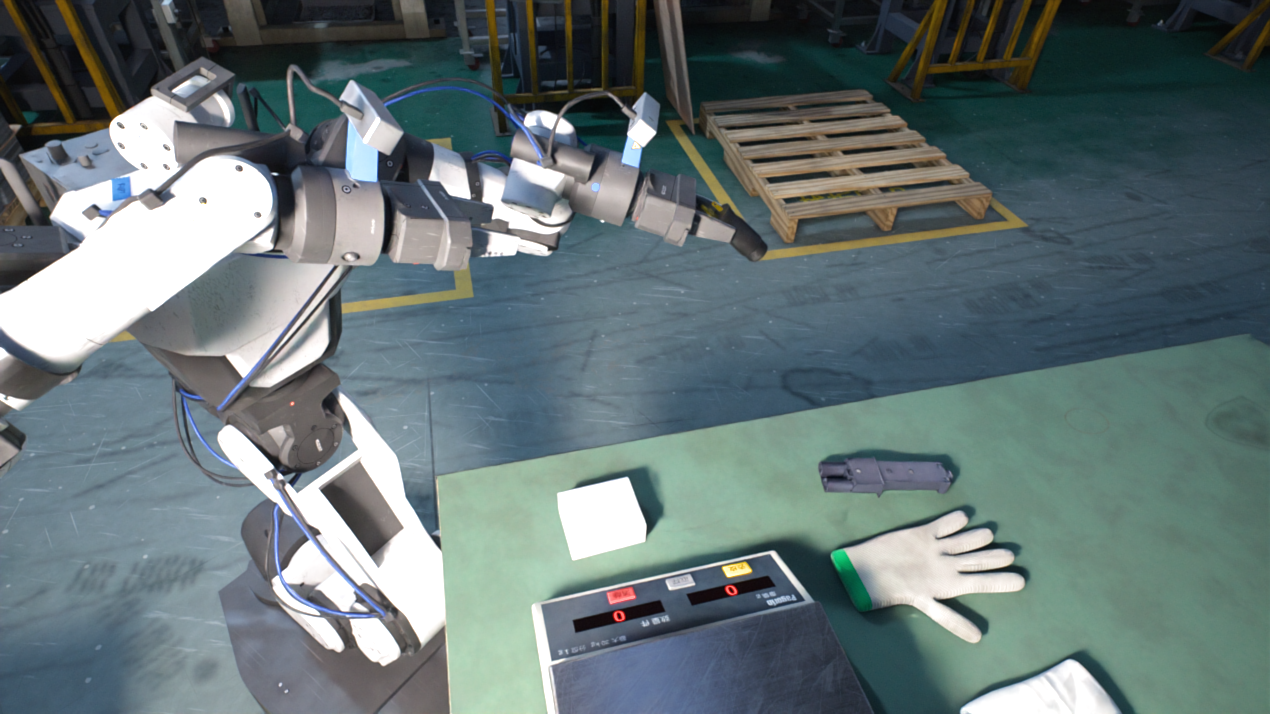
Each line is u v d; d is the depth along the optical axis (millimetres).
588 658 713
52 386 539
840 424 1110
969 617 877
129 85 3413
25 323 515
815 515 981
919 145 3573
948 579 889
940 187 3204
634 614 794
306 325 958
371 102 628
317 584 1518
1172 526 989
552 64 3823
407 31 4751
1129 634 869
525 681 801
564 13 3676
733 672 707
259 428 1009
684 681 699
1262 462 1082
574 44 4283
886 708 793
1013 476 1045
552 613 806
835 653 725
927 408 1143
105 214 772
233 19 4465
